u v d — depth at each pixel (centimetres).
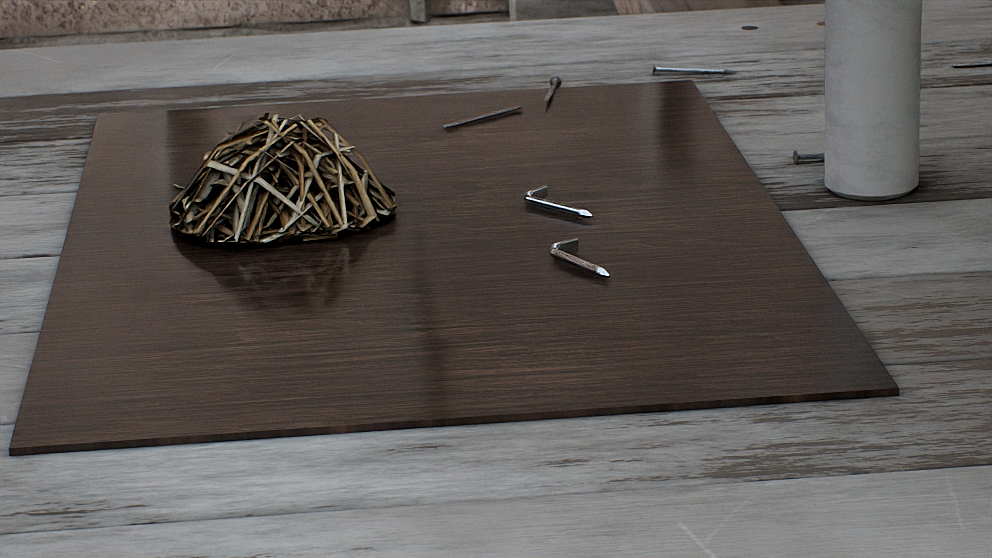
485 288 97.8
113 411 86.6
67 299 98.4
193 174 115.0
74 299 98.4
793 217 106.2
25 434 84.8
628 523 76.5
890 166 107.3
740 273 98.3
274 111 125.5
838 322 92.5
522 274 99.3
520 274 99.3
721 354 89.7
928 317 93.5
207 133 121.9
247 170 105.9
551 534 75.9
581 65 133.7
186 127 123.2
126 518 78.5
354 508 78.7
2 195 114.2
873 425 83.5
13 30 197.6
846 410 84.9
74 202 112.4
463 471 81.1
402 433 84.4
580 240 103.2
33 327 96.3
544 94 126.8
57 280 100.8
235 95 130.2
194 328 94.6
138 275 101.0
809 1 201.9
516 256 101.5
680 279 97.9
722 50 135.4
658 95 125.7
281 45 140.6
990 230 103.4
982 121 119.7
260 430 84.4
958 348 90.2
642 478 80.0
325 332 93.6
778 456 81.3
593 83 129.8
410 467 81.6
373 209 105.8
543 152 116.3
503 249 102.5
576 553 74.6
